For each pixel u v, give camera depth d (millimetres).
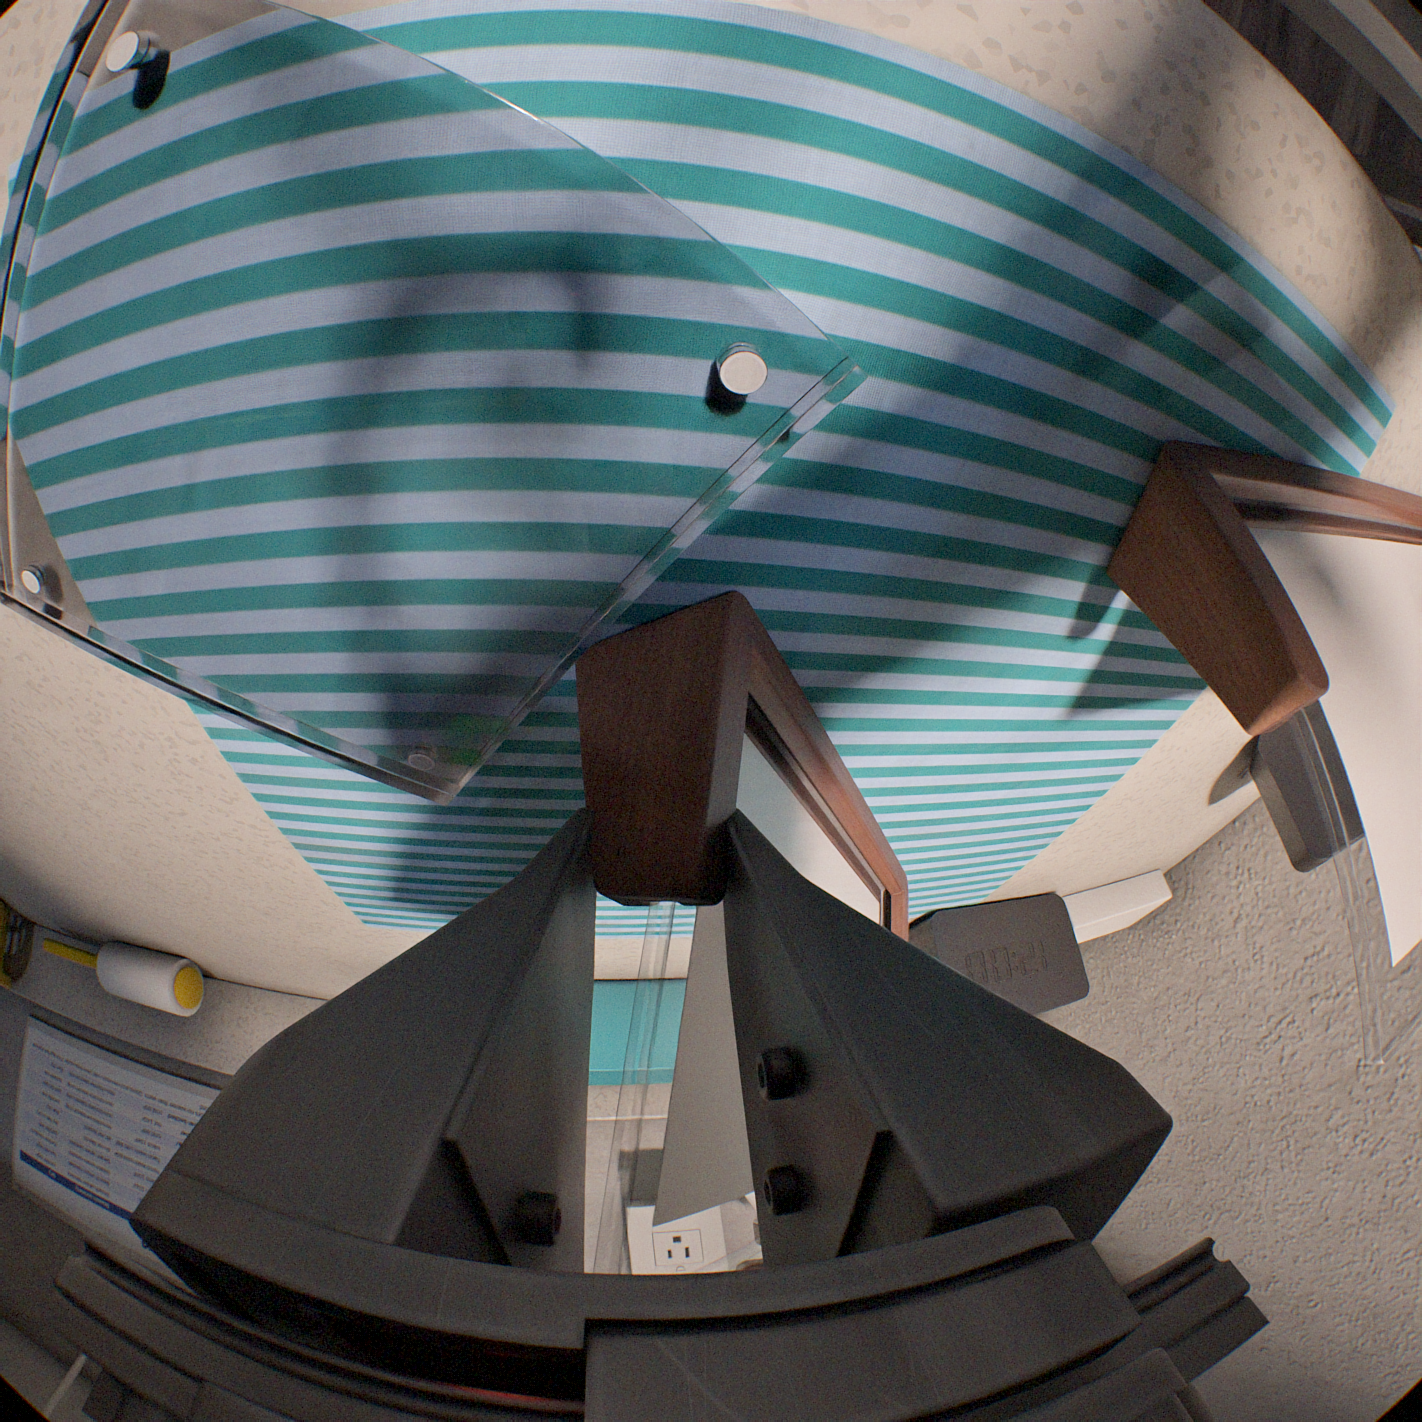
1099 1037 397
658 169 58
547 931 59
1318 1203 132
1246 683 80
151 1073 299
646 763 98
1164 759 207
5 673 98
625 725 105
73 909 265
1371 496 92
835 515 107
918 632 133
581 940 78
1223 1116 244
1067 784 205
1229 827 309
